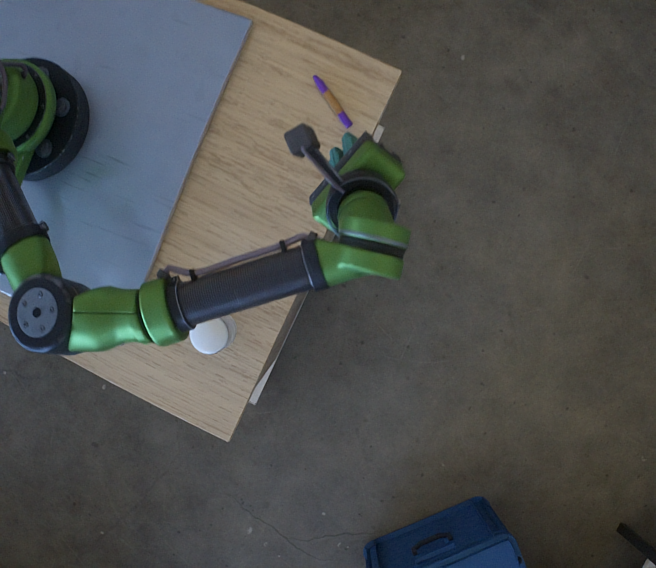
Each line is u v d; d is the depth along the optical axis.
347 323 1.848
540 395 1.849
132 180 0.881
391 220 0.583
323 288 0.573
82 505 1.846
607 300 1.850
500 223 1.849
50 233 0.880
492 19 1.850
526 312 1.849
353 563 1.848
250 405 1.847
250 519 1.847
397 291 1.848
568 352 1.849
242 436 1.847
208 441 1.847
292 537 1.847
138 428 1.846
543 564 1.849
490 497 1.849
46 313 0.570
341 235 0.580
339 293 1.848
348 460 1.848
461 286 1.849
